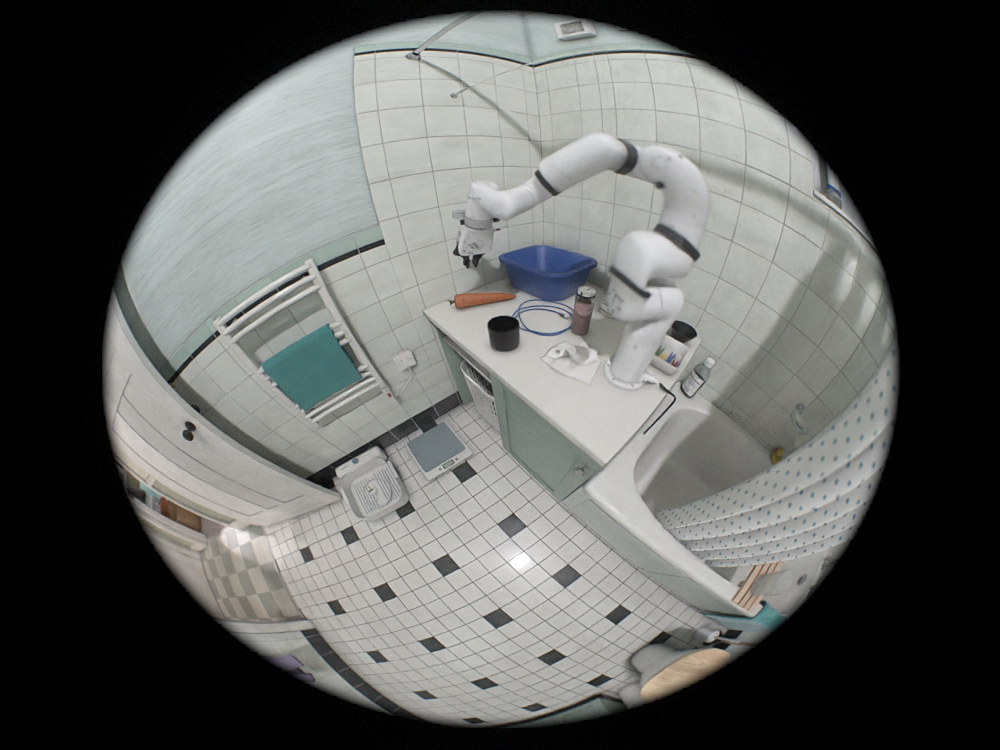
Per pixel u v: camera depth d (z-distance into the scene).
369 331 0.843
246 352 0.488
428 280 0.872
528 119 0.541
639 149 0.249
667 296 0.376
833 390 0.237
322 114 0.195
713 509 0.332
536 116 0.538
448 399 1.425
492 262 1.001
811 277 0.225
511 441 1.061
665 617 0.432
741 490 0.279
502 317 0.714
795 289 0.301
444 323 0.849
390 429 1.259
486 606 0.666
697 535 0.373
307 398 0.724
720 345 0.655
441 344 1.128
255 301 0.472
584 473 0.547
